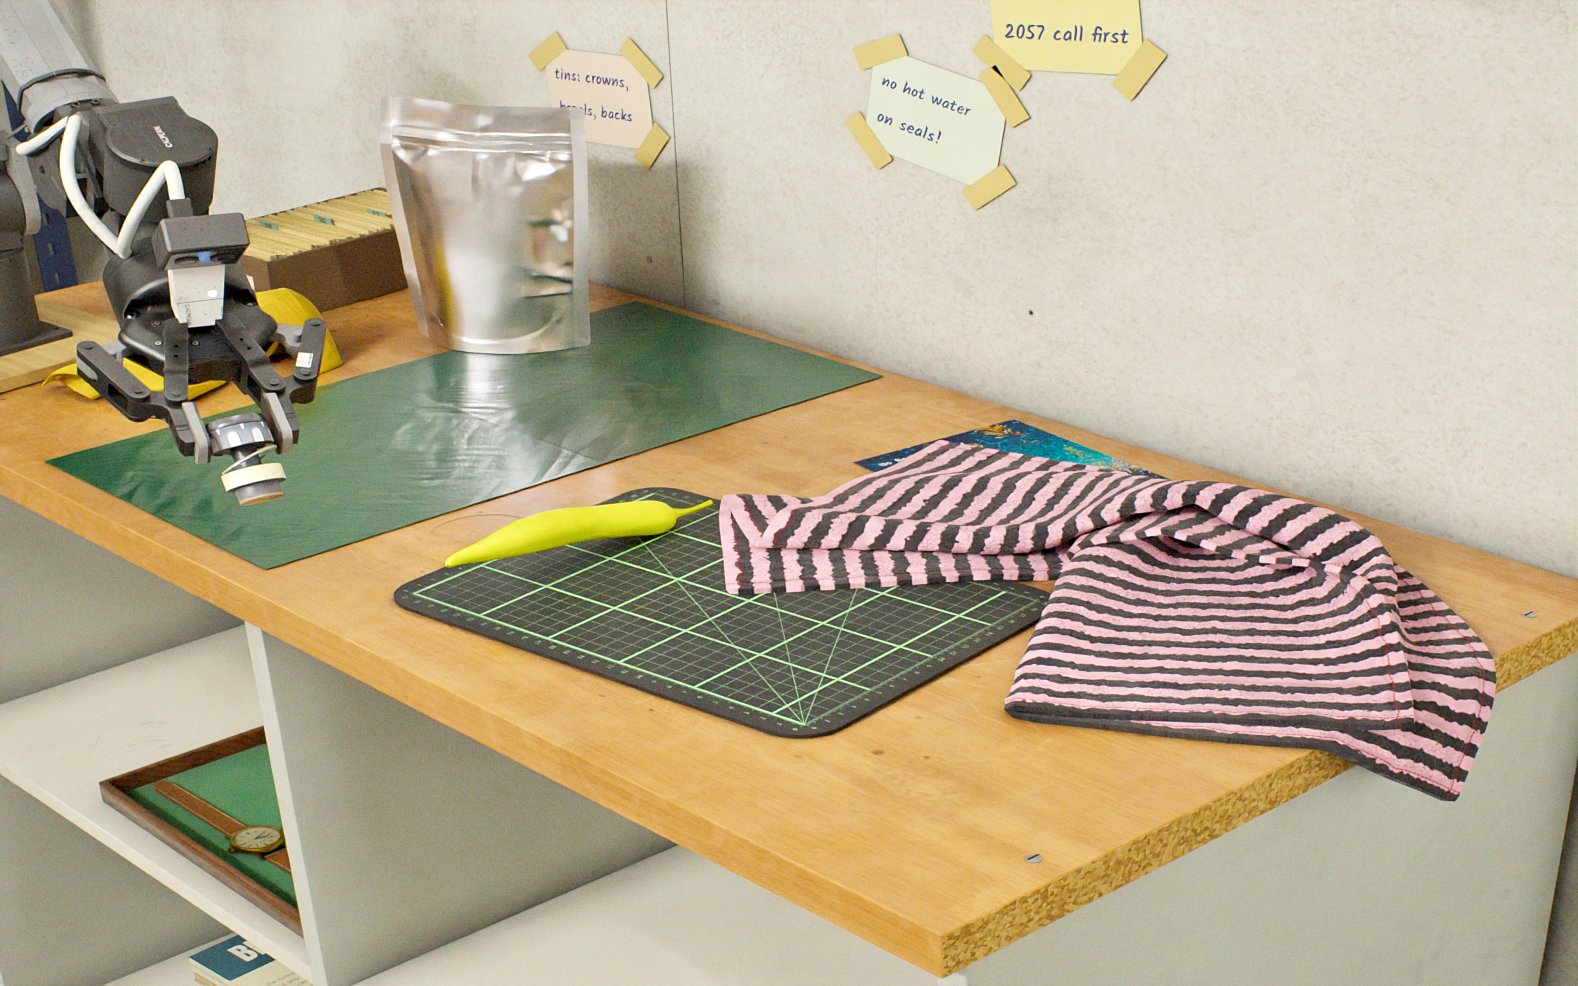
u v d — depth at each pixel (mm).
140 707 2025
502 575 1409
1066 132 1527
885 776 1187
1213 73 1427
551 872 1726
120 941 2218
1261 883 1240
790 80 1689
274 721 1514
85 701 2037
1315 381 1467
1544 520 1389
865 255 1707
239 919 1719
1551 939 1512
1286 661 1274
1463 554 1411
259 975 2028
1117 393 1588
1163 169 1484
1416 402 1419
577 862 1739
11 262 1751
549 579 1402
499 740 1265
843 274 1732
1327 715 1217
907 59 1598
